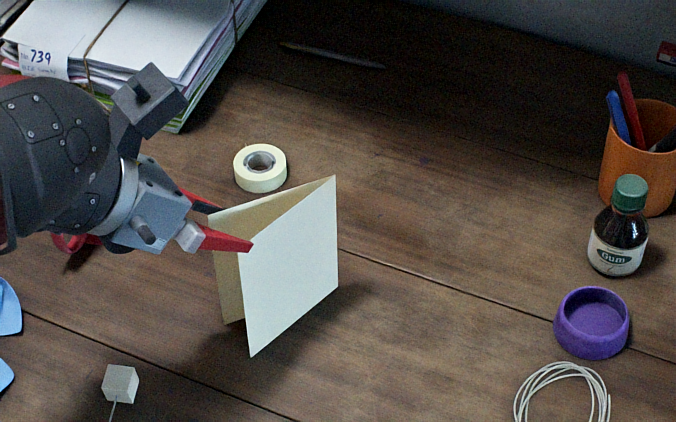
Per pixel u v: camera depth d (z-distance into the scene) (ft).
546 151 4.142
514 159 4.117
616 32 4.453
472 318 3.658
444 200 3.992
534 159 4.118
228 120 4.269
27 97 2.140
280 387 3.498
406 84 4.385
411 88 4.370
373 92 4.358
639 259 3.712
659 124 3.909
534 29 4.622
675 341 3.583
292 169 4.099
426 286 3.746
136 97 2.779
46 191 2.123
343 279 3.770
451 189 4.025
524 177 4.058
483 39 4.556
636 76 4.405
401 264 3.808
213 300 3.720
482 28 4.602
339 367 3.544
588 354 3.526
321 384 3.504
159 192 2.859
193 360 3.567
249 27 4.625
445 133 4.217
